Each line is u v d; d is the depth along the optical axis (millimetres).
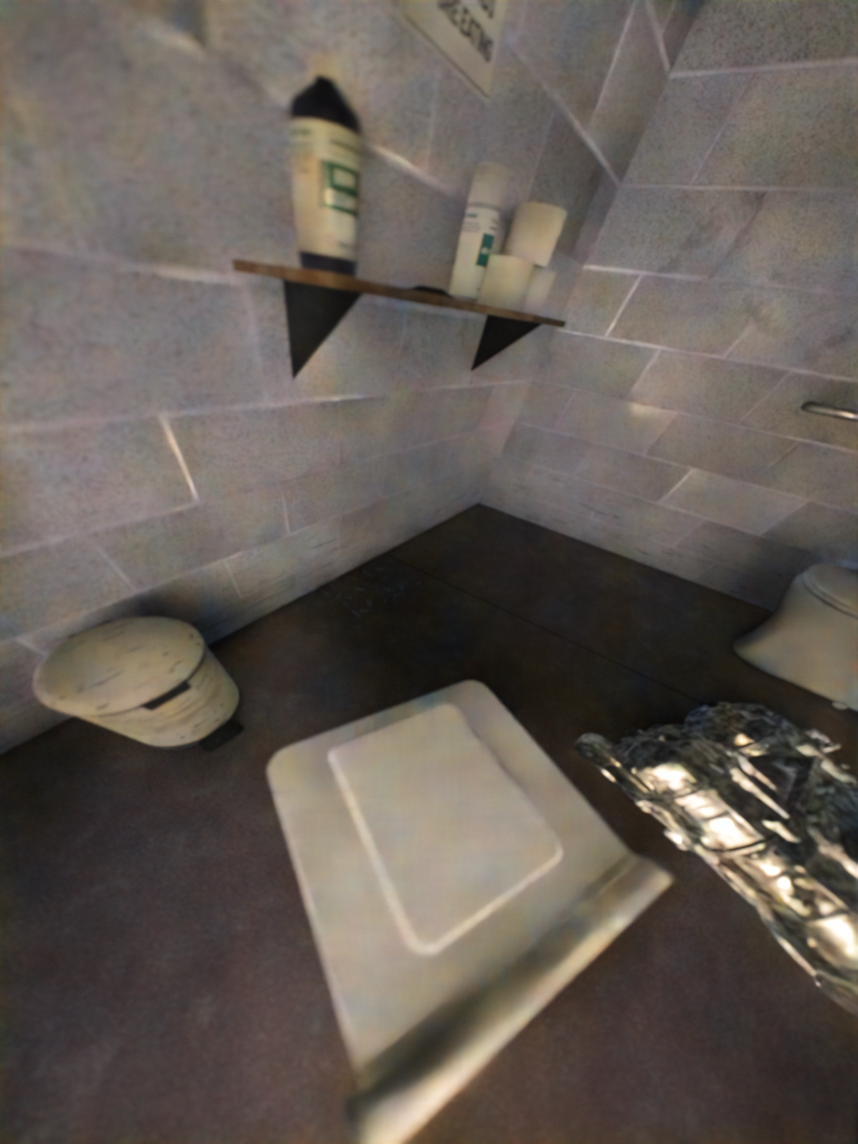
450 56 510
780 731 781
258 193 457
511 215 796
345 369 741
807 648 1105
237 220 460
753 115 847
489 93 584
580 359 1344
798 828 611
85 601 655
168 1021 509
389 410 931
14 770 723
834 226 883
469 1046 301
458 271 690
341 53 428
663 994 595
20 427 440
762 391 1138
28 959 536
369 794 448
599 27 652
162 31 334
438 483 1463
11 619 580
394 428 998
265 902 619
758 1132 500
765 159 875
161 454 582
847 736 1071
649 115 916
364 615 1206
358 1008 318
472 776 482
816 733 793
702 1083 528
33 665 663
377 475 1092
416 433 1097
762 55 796
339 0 399
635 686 1116
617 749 841
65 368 433
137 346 469
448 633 1191
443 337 898
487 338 1005
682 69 858
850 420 1038
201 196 422
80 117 330
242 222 464
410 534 1606
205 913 599
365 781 459
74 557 589
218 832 687
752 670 1244
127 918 582
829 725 1095
